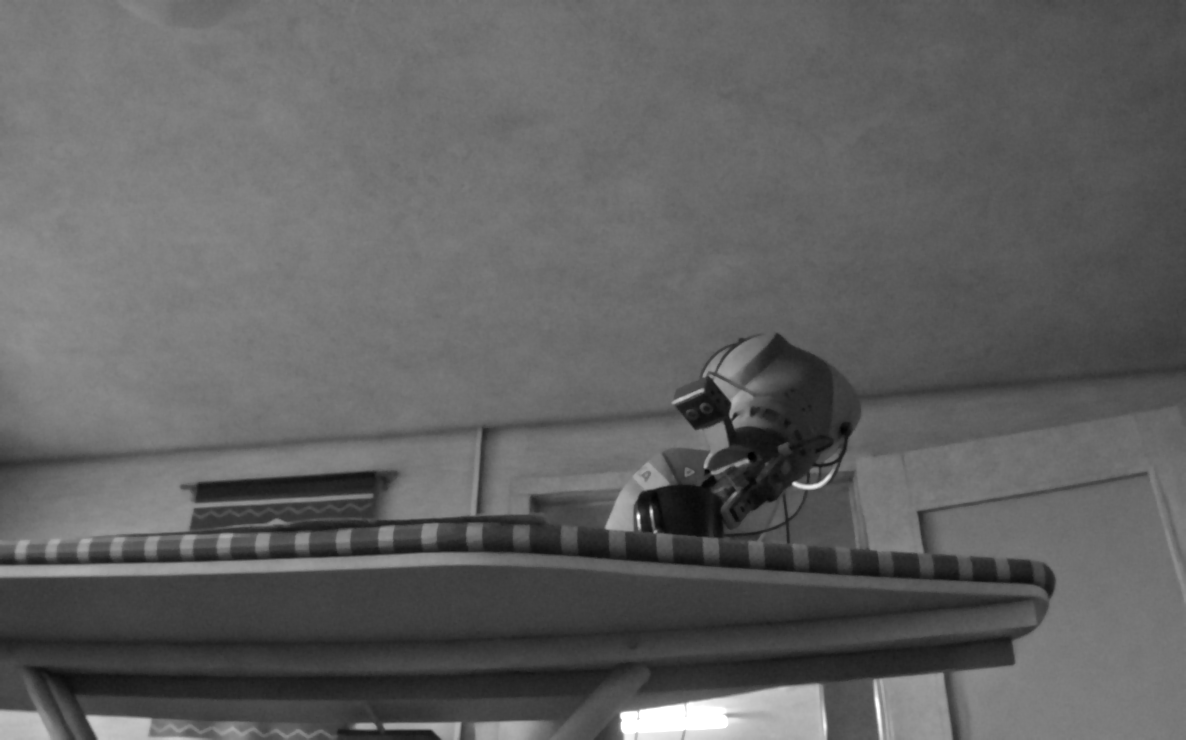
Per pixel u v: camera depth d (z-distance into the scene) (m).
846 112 2.152
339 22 1.961
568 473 3.030
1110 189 2.309
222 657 0.828
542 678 0.868
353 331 2.776
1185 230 2.413
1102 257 2.507
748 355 1.119
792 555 0.730
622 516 1.521
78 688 0.919
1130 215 2.378
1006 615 0.751
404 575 0.712
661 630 0.790
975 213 2.393
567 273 2.586
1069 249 2.487
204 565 0.724
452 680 0.878
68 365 2.903
